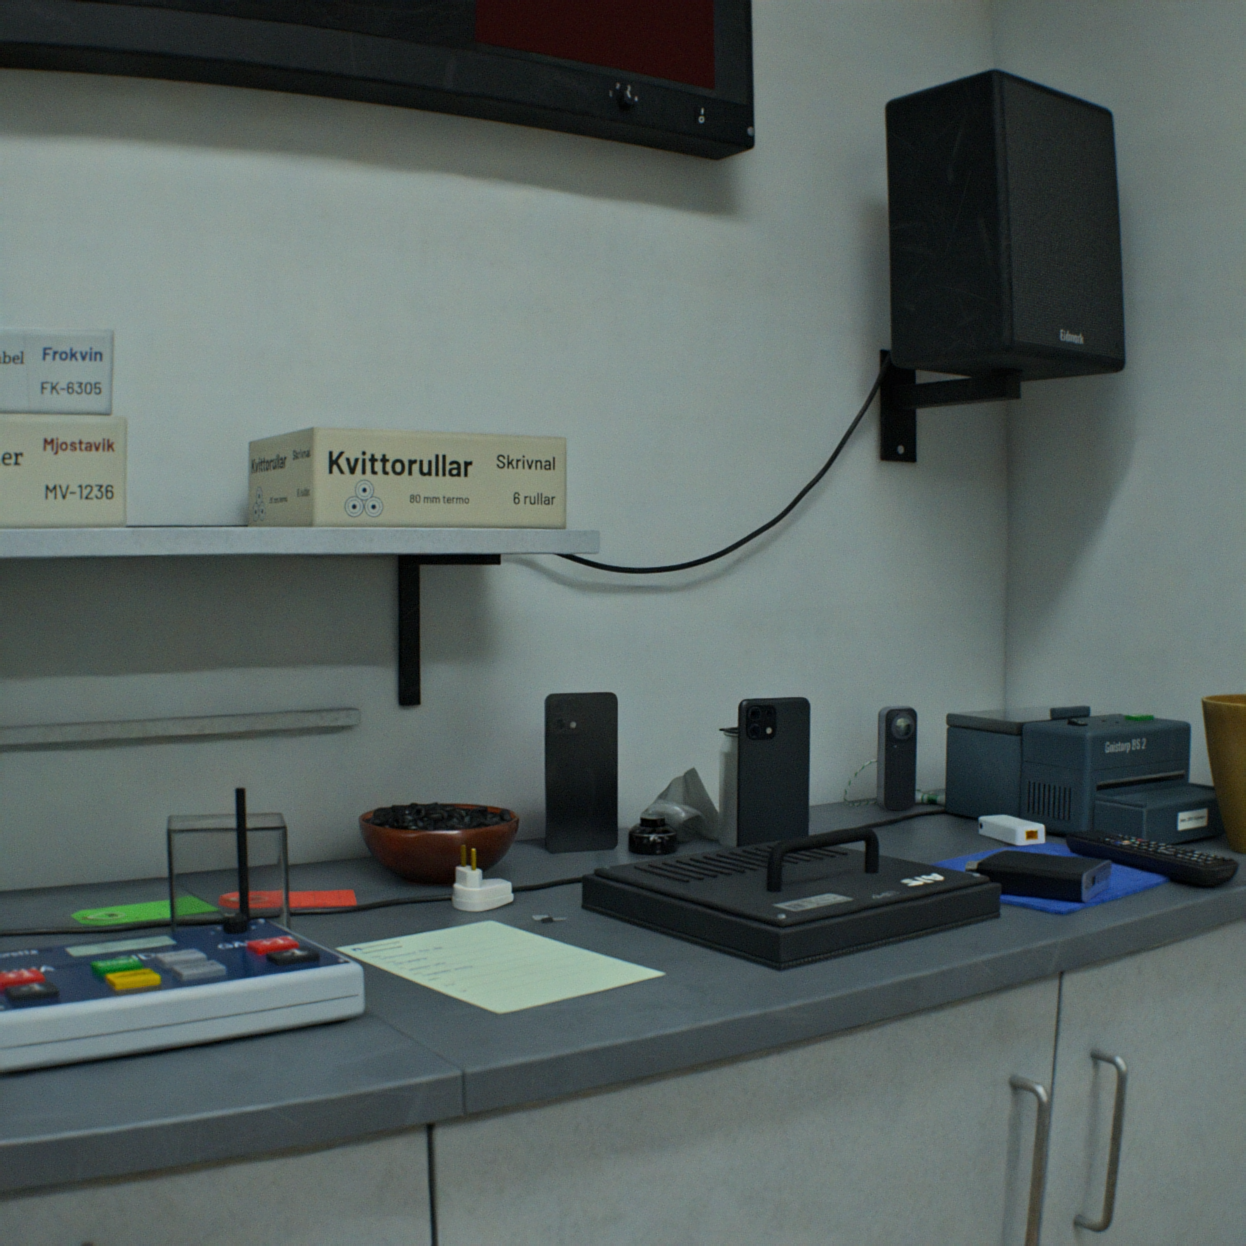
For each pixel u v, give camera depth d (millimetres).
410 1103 827
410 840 1305
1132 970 1227
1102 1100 1219
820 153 1759
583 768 1504
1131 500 1791
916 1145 1089
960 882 1186
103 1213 745
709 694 1705
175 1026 853
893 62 1823
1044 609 1921
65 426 1103
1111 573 1824
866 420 1818
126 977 860
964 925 1179
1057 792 1551
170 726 1336
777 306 1732
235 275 1366
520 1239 896
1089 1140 1213
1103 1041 1212
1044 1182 1186
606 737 1510
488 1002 981
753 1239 1004
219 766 1387
